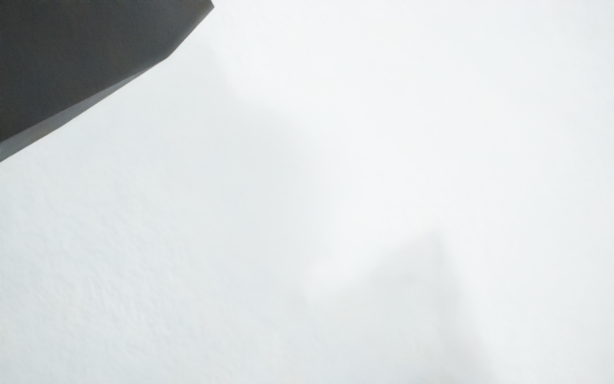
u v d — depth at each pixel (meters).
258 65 0.164
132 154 0.169
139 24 0.089
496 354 0.165
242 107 0.165
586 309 0.162
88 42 0.079
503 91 0.158
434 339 0.166
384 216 0.164
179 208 0.169
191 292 0.171
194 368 0.173
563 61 0.156
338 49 0.161
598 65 0.156
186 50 0.165
